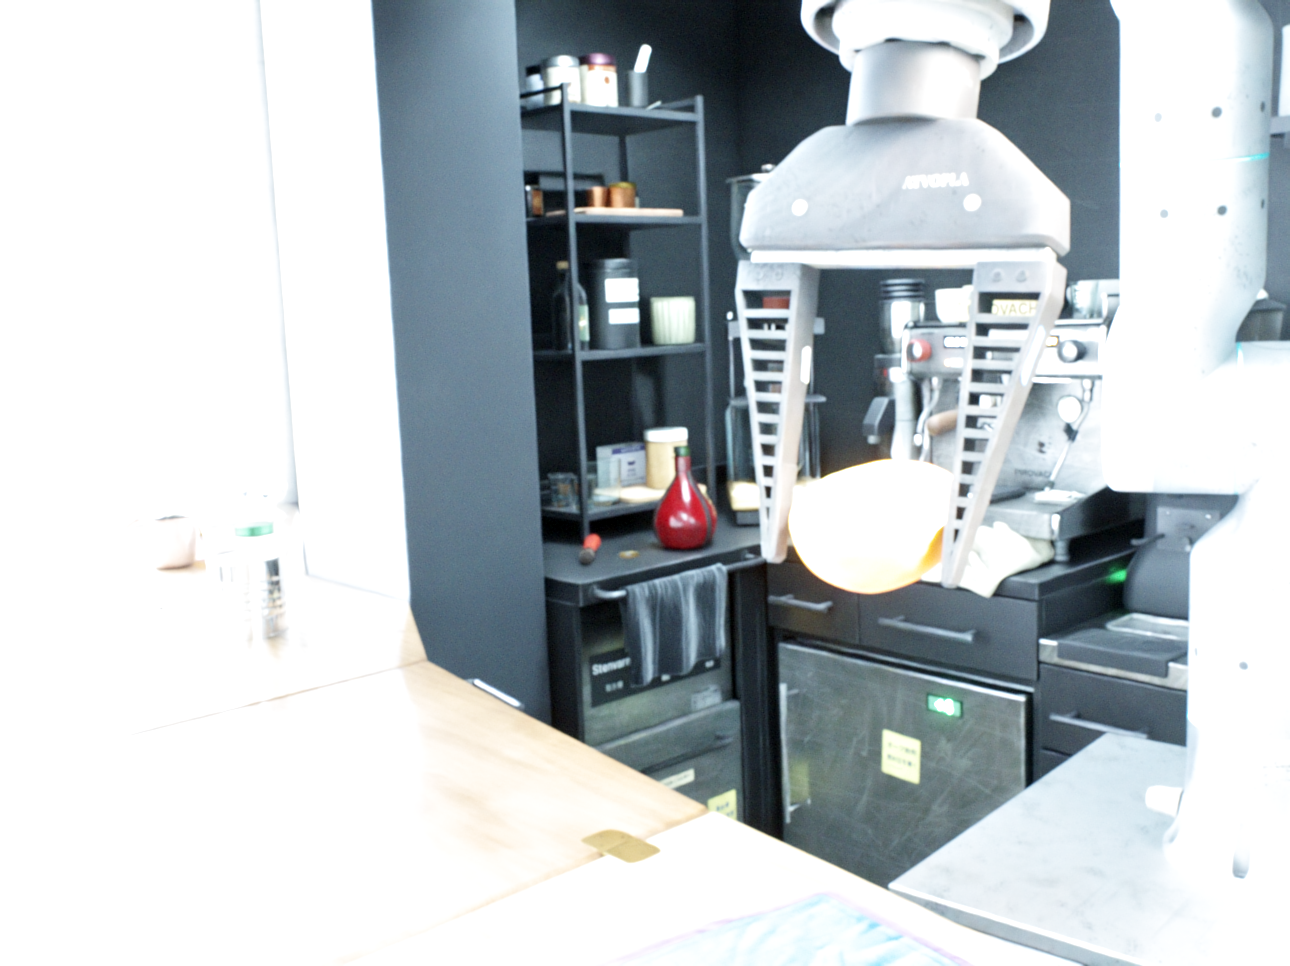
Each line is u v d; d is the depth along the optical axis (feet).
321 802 3.788
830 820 7.638
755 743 7.946
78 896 3.229
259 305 9.713
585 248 9.189
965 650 6.779
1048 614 6.503
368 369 6.431
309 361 6.876
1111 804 3.882
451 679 5.000
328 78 6.382
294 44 6.591
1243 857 3.317
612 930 2.913
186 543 7.452
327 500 6.913
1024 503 7.073
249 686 5.017
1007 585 6.537
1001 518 6.823
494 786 3.859
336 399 6.708
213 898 3.187
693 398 10.023
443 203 6.373
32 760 4.280
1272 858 3.263
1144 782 4.043
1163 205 3.129
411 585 6.408
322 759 4.156
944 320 7.682
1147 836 3.647
